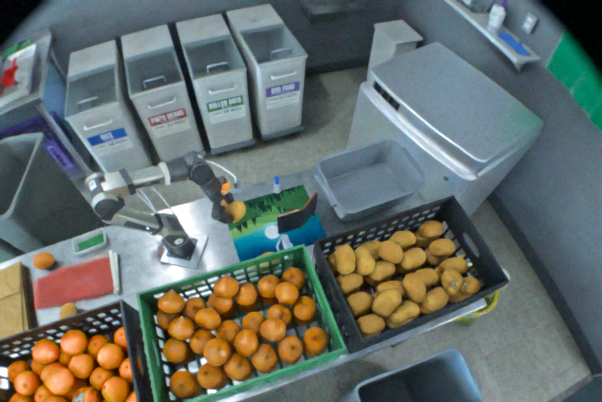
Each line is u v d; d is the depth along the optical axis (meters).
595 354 1.776
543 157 1.784
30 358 0.969
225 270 0.918
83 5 1.729
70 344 0.865
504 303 2.019
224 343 0.866
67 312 0.986
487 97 1.403
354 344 0.907
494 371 1.843
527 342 1.914
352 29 2.580
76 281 1.088
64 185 1.620
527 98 1.741
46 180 1.466
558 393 1.784
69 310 0.992
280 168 2.428
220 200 0.949
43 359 0.856
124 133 1.902
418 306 1.019
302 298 0.949
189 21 2.051
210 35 1.970
